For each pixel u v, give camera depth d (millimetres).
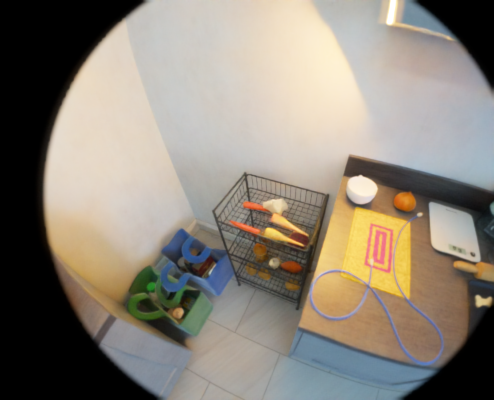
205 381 1004
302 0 523
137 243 1194
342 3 495
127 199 1061
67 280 504
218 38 682
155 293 1162
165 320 1125
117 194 996
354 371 820
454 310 466
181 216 1528
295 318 1269
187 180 1367
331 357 743
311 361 934
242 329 1218
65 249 775
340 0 491
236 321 1251
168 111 1011
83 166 796
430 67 516
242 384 1005
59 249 742
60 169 696
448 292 503
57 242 729
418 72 538
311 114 755
